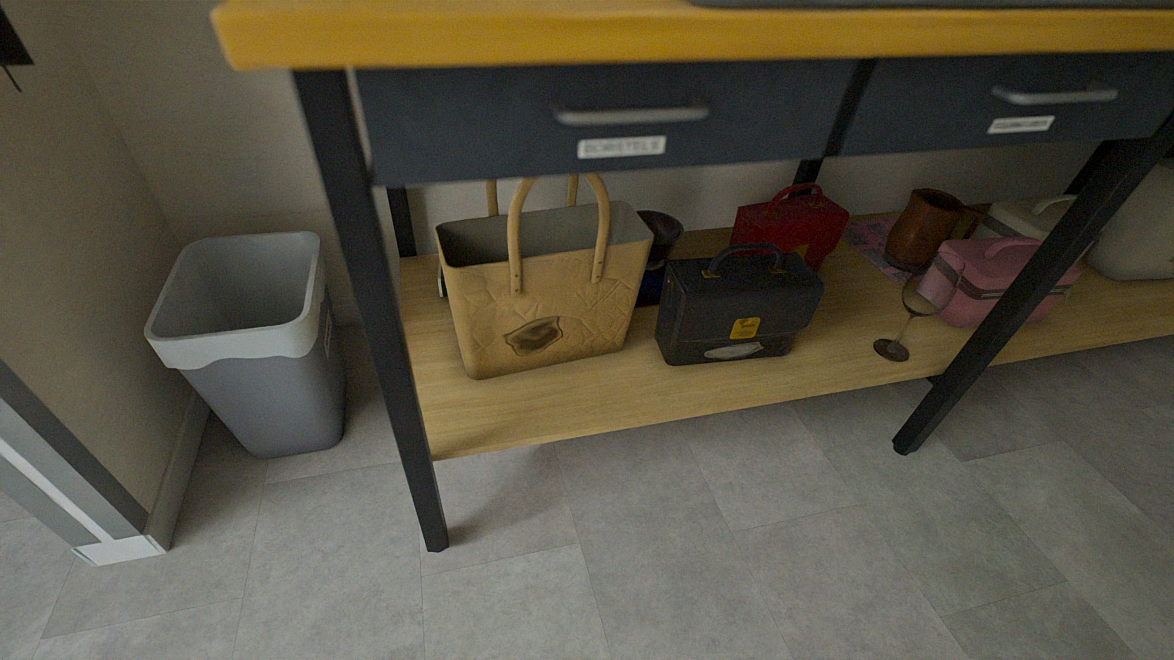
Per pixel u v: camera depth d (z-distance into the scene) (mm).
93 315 887
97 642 876
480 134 502
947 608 986
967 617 976
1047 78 616
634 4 447
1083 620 983
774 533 1078
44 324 777
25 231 765
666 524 1080
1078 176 1719
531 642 909
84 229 894
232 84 1028
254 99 1054
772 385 1032
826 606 978
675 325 985
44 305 782
